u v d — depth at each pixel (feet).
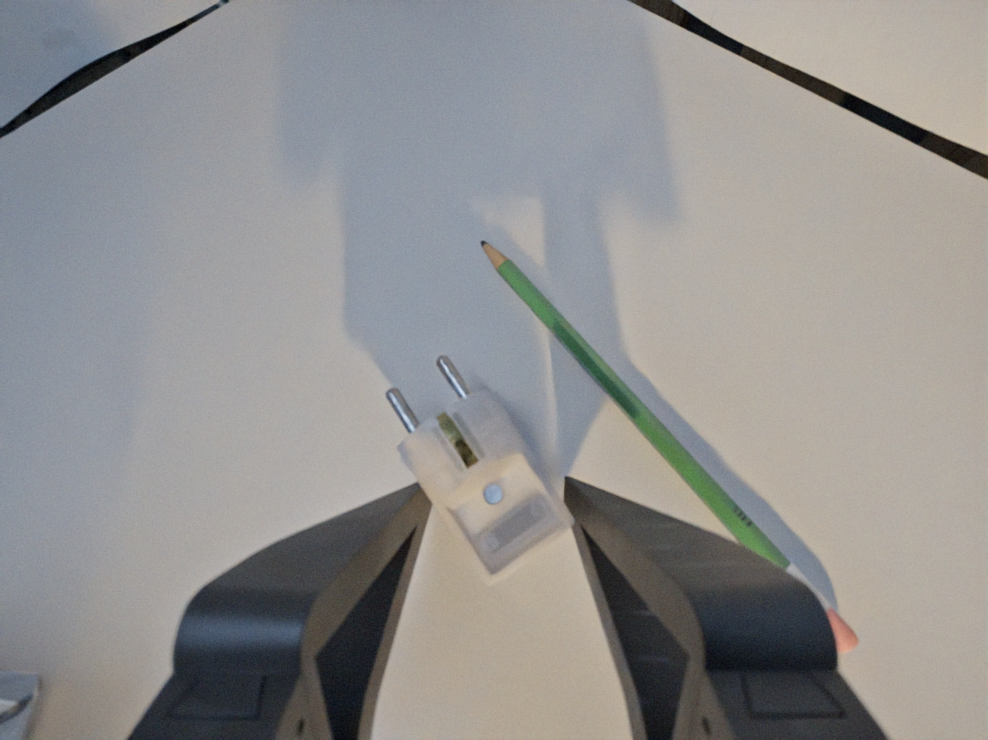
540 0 0.796
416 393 0.541
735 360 0.511
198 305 0.629
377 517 0.336
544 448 0.499
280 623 0.212
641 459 0.482
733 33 0.700
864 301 0.520
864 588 0.416
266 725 0.188
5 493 0.554
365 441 0.526
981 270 0.518
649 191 0.613
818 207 0.574
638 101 0.678
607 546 0.332
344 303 0.602
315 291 0.615
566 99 0.697
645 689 0.291
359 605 0.345
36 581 0.509
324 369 0.568
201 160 0.741
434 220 0.637
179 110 0.797
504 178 0.652
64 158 0.784
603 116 0.675
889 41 0.570
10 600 0.504
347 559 0.263
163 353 0.606
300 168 0.707
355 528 0.313
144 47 5.924
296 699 0.204
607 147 0.651
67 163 0.778
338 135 0.726
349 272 0.620
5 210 0.751
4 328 0.654
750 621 0.208
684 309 0.542
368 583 0.292
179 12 0.890
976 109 0.551
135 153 0.767
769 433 0.477
